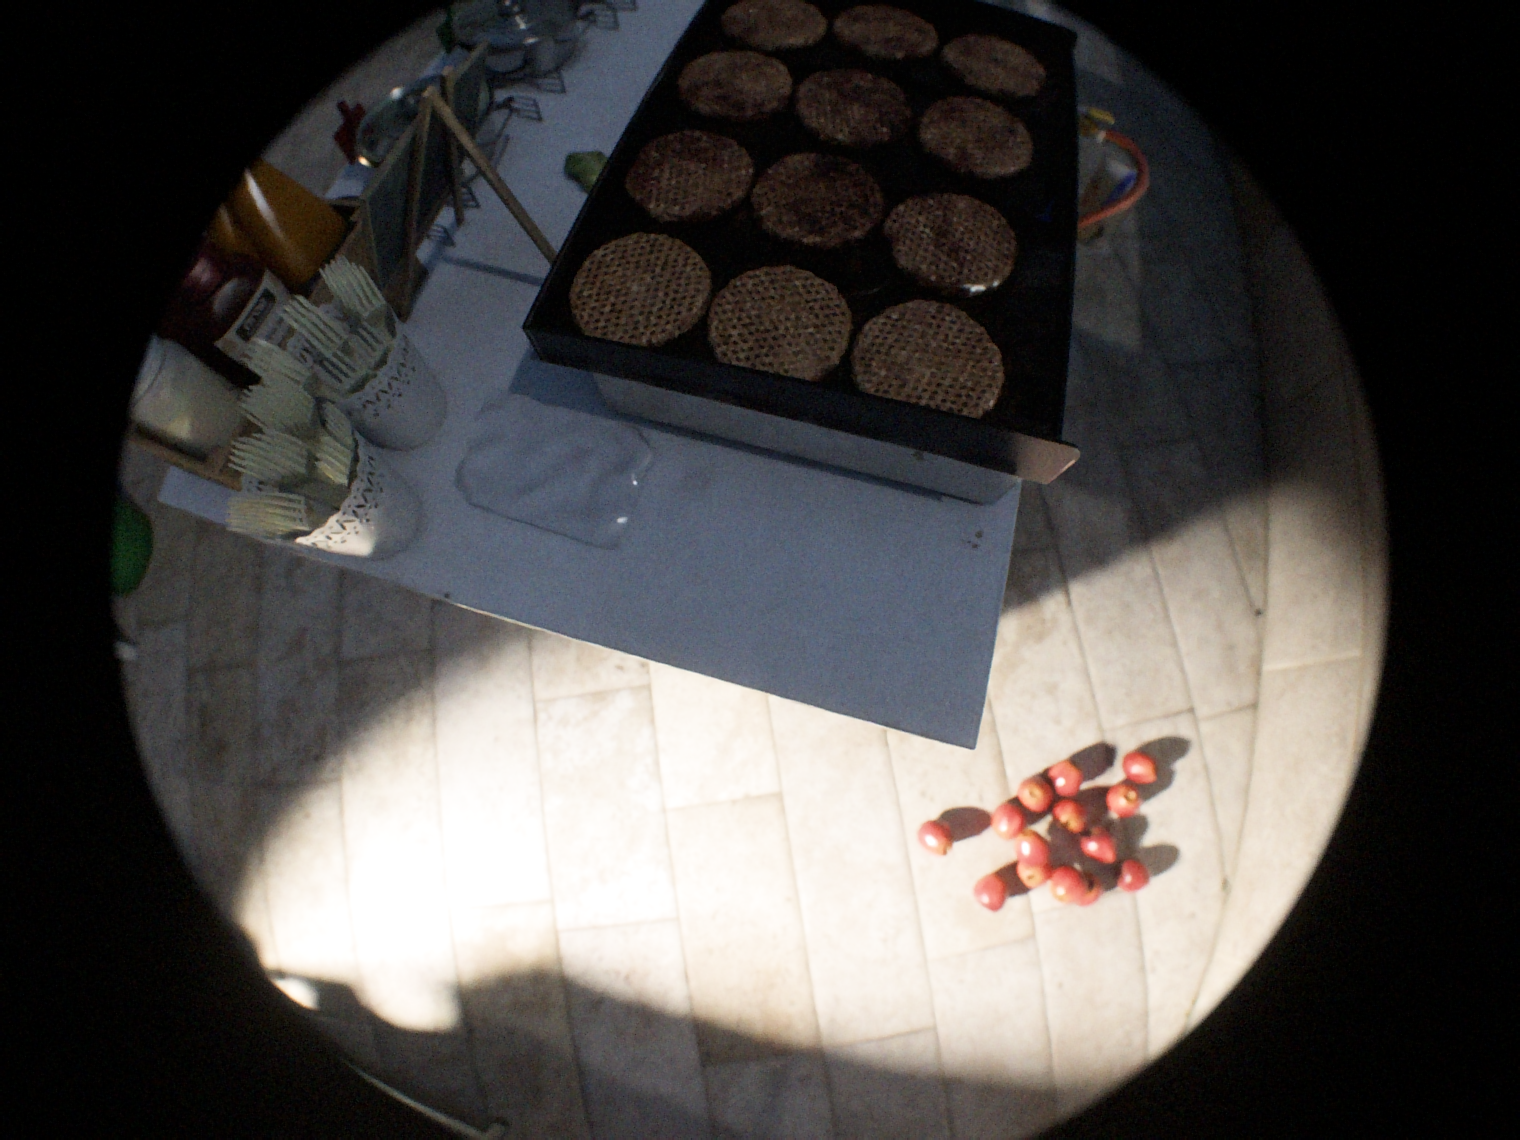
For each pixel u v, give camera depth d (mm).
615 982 1138
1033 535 1376
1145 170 601
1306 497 1239
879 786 1236
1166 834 1191
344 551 452
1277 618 1266
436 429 540
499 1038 1104
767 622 491
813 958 1147
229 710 1289
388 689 1303
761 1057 1097
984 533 509
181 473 541
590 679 1304
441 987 1131
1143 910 1150
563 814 1230
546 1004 1125
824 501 519
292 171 1790
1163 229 1632
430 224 524
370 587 1367
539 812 1231
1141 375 1490
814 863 1198
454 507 523
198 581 1378
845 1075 1081
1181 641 1303
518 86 678
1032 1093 1051
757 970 1143
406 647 1328
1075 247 457
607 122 651
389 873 1195
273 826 1218
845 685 477
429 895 1184
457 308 581
